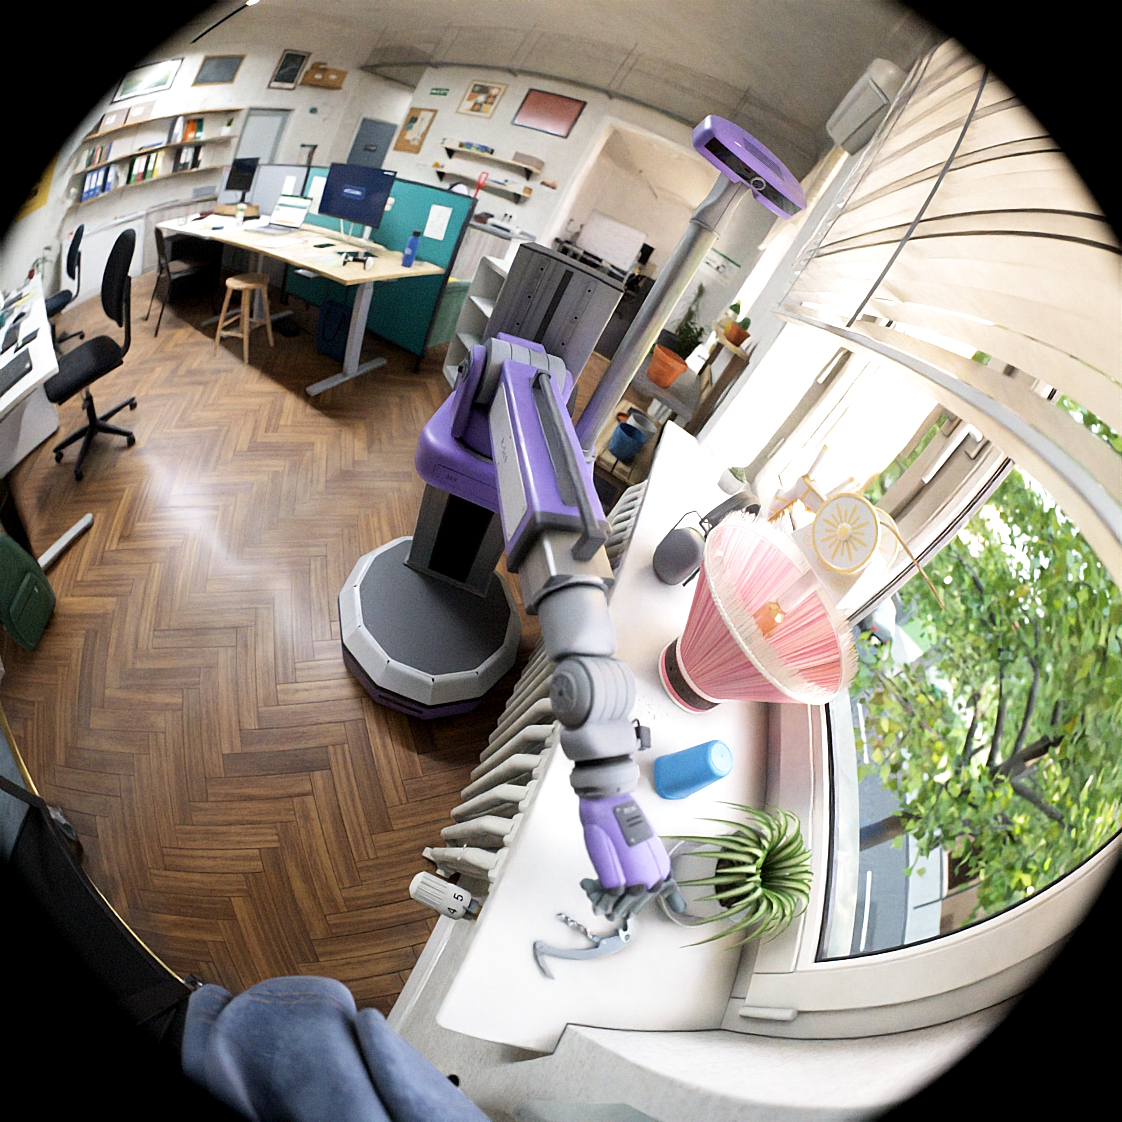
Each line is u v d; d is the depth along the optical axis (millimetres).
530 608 422
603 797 302
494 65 2225
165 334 1584
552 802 406
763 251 2740
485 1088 163
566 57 2049
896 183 339
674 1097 77
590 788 307
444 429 691
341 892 707
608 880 251
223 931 430
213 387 1555
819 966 210
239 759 793
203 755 732
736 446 1294
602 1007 243
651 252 9687
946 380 196
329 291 2224
